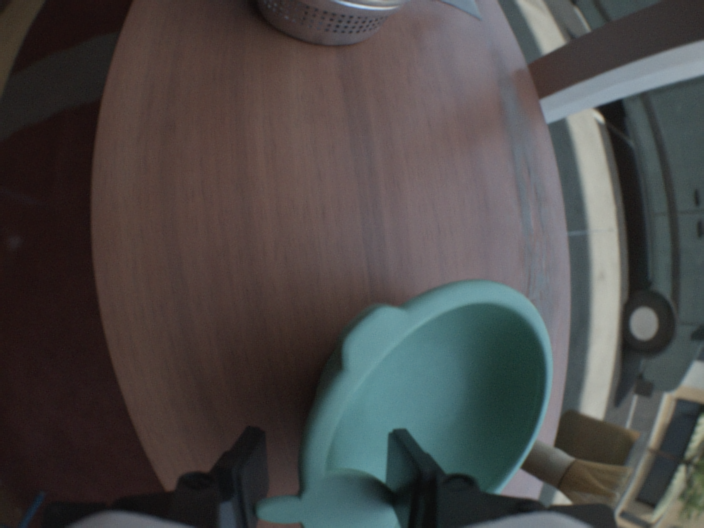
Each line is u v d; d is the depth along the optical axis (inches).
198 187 4.48
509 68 7.54
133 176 4.00
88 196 33.23
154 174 4.16
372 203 5.68
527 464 7.19
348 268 5.52
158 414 4.19
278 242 5.04
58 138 29.19
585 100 8.31
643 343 90.65
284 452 5.08
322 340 5.36
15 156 24.60
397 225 5.89
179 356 4.40
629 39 4.31
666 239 77.15
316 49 5.14
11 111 21.81
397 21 5.89
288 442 5.12
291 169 5.08
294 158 5.10
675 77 4.13
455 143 6.47
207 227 4.57
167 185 4.27
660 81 4.88
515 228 7.28
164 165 4.22
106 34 29.59
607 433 60.82
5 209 24.71
